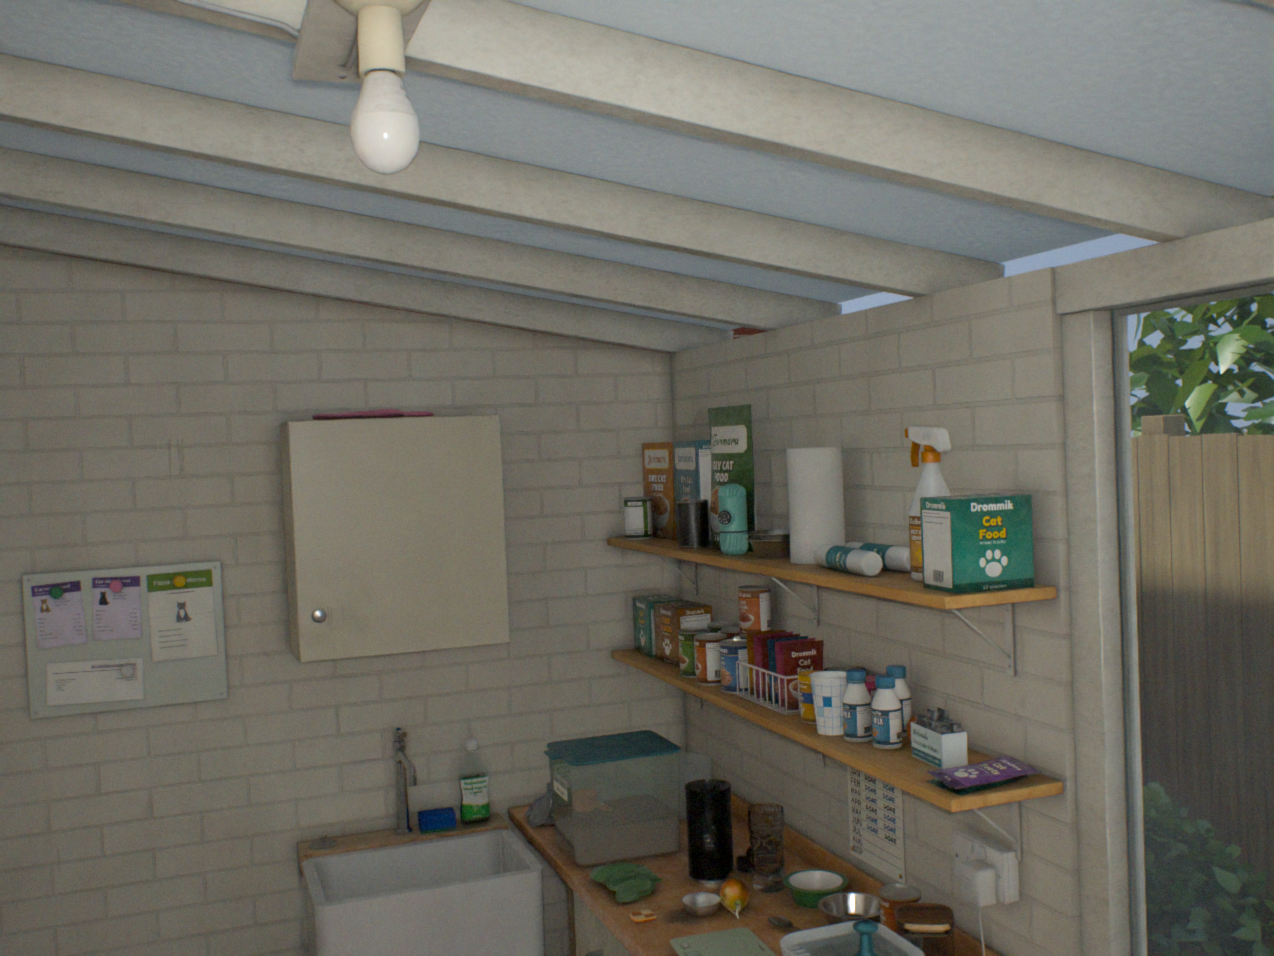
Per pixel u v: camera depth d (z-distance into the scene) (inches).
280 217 94.98
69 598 113.30
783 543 100.69
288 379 120.24
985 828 84.02
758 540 100.95
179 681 116.71
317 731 121.65
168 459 116.55
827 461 94.92
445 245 99.43
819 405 103.00
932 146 59.77
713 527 111.02
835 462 95.31
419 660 125.05
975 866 81.13
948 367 85.38
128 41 62.96
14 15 61.02
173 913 117.25
